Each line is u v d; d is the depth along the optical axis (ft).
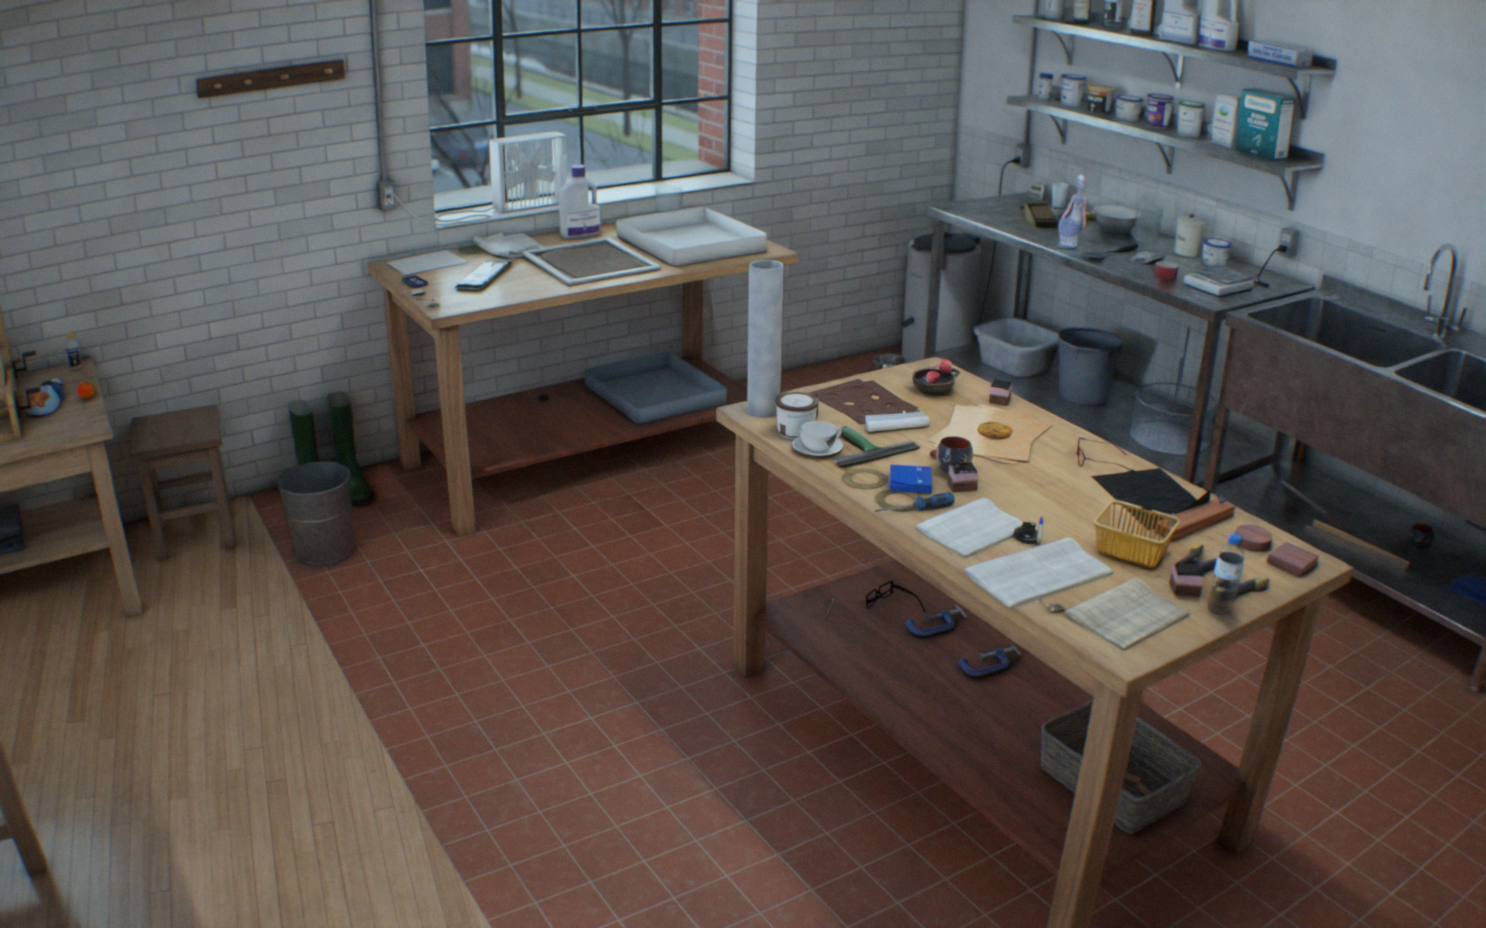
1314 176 14.689
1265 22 14.719
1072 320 18.964
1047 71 18.184
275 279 15.131
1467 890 9.463
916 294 19.622
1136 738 10.125
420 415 16.540
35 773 10.611
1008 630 8.931
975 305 19.812
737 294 19.069
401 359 16.034
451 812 10.602
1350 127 14.060
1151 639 8.155
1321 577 8.865
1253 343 13.774
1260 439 16.354
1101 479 10.320
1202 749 10.343
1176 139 15.423
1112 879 9.919
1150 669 7.841
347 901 9.541
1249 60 14.156
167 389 14.842
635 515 15.634
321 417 16.151
